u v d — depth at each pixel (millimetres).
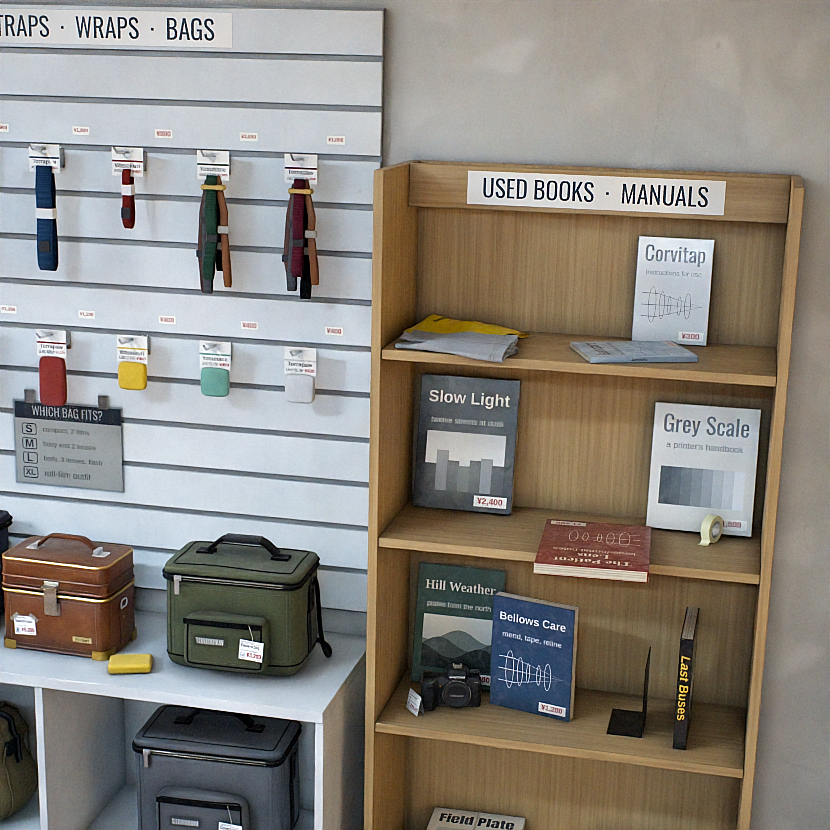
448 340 2778
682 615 3082
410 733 2972
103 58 3081
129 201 3060
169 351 3201
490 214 2980
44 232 3120
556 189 2846
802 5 2764
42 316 3252
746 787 2827
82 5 3074
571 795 3237
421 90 2967
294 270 3003
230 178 3077
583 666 3160
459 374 3074
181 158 3092
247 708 2927
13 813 3305
